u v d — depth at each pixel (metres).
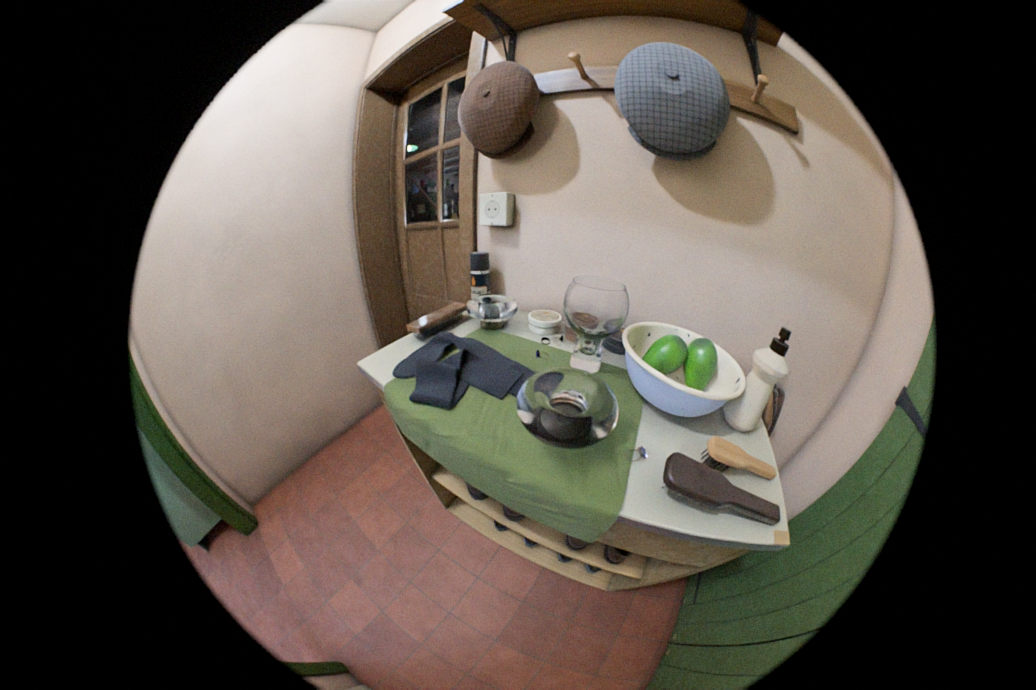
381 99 0.559
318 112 0.372
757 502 0.141
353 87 0.416
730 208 0.286
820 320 0.243
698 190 0.304
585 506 0.198
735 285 0.345
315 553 0.449
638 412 0.311
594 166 0.378
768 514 0.125
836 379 0.238
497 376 0.361
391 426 1.214
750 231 0.282
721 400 0.234
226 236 0.288
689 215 0.337
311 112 0.341
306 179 0.533
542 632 0.401
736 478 0.195
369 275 1.006
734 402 0.270
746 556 0.310
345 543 0.562
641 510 0.185
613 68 0.222
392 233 1.037
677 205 0.340
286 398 0.735
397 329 1.281
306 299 0.765
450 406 0.298
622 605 0.474
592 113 0.314
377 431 1.161
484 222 0.521
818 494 0.194
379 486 0.867
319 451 0.930
